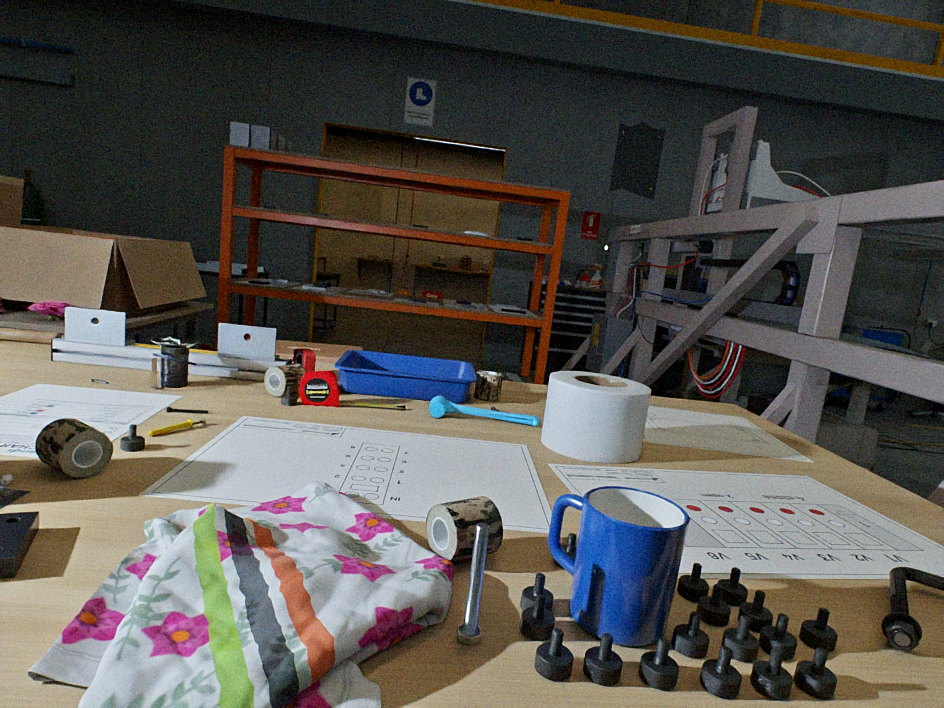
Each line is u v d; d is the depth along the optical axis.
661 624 0.445
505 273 6.537
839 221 2.040
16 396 0.844
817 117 6.489
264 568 0.431
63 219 6.090
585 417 0.858
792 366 2.216
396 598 0.412
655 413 1.231
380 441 0.841
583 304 5.713
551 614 0.450
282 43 5.948
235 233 6.243
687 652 0.438
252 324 4.407
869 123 6.544
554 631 0.401
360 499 0.641
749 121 3.157
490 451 0.856
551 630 0.439
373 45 6.016
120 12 5.789
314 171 4.253
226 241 3.740
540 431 0.993
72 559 0.468
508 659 0.412
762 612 0.488
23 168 5.974
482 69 6.137
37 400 0.838
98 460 0.619
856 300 6.906
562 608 0.482
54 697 0.334
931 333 7.053
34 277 1.778
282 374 0.993
